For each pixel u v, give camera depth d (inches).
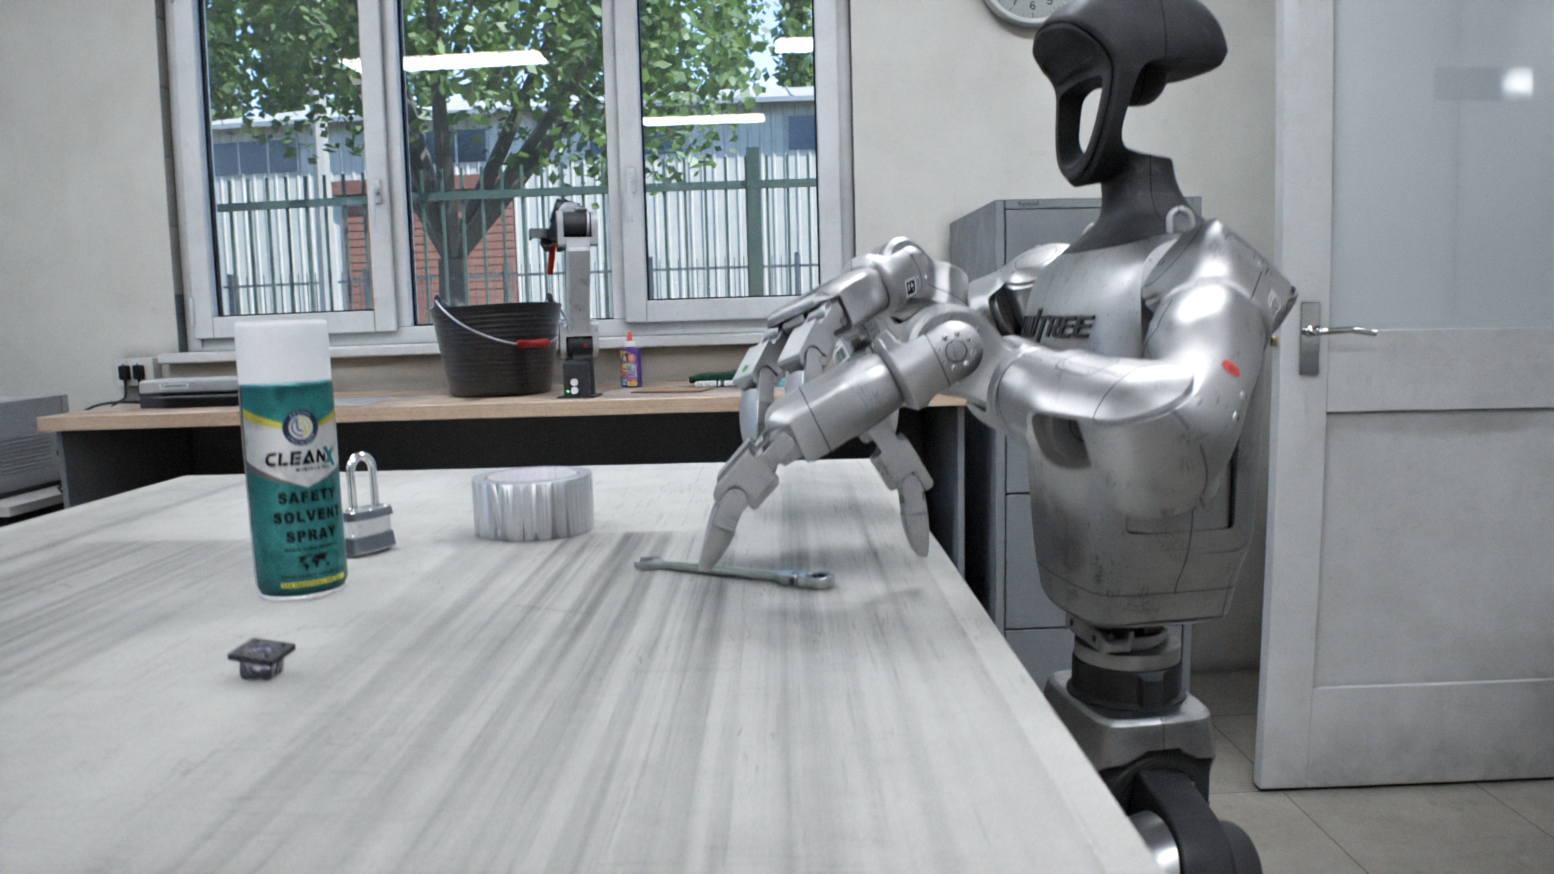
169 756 17.34
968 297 37.95
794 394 26.43
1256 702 110.70
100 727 18.65
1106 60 29.16
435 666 21.92
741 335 114.72
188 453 119.62
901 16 112.47
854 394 25.28
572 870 13.55
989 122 113.69
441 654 22.72
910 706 18.99
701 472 48.49
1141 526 29.12
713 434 118.55
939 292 34.27
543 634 24.04
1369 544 87.15
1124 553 29.51
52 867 13.58
